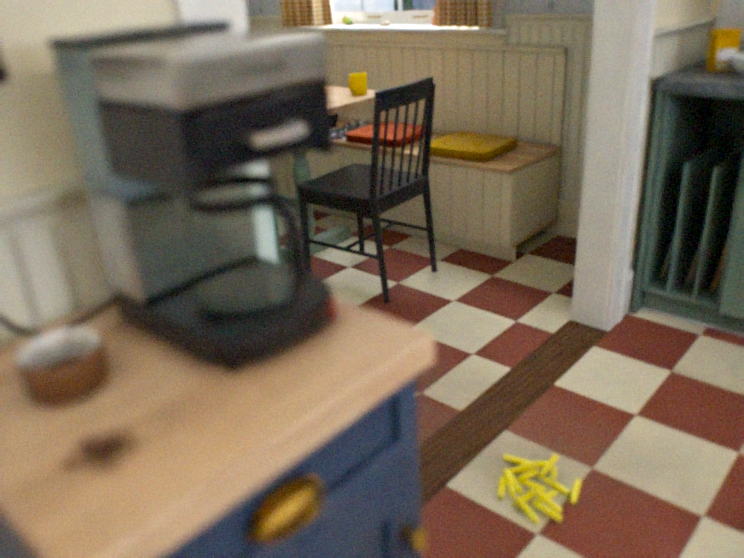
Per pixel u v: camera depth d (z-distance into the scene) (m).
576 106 3.068
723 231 2.517
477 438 1.973
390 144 3.341
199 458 0.593
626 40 2.056
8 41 0.751
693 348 2.350
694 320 2.504
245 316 0.739
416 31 3.466
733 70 2.252
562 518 1.659
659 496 1.716
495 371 2.298
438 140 3.242
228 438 0.617
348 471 0.777
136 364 0.746
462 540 1.629
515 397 2.147
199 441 0.615
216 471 0.576
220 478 0.571
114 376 0.726
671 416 2.012
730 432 1.925
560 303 2.719
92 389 0.691
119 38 0.676
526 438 1.965
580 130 3.100
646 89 2.172
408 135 3.390
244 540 0.670
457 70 3.418
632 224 2.386
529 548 1.592
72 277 0.883
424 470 1.861
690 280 2.511
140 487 0.562
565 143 3.174
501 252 3.139
